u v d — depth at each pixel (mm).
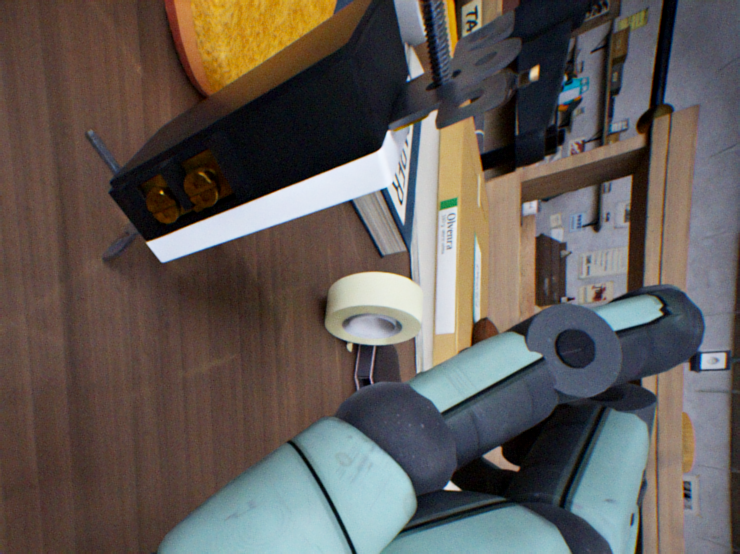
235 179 84
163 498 144
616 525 61
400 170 305
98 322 123
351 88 68
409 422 65
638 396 85
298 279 225
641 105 4449
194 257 158
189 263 156
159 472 143
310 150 78
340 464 60
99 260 124
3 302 102
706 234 4255
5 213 102
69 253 116
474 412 67
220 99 95
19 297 105
